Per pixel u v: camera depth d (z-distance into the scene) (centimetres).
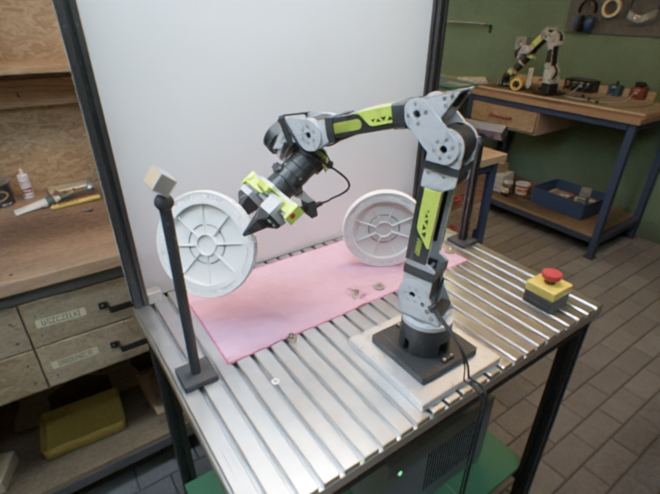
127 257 92.2
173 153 91.9
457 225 196.3
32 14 131.8
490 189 199.4
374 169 126.1
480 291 105.5
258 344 88.4
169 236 66.1
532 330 93.8
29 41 133.8
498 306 100.4
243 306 99.3
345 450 68.0
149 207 93.6
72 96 143.3
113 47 78.6
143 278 99.3
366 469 68.7
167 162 92.0
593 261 283.7
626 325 227.9
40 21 133.4
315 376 82.8
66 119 147.0
